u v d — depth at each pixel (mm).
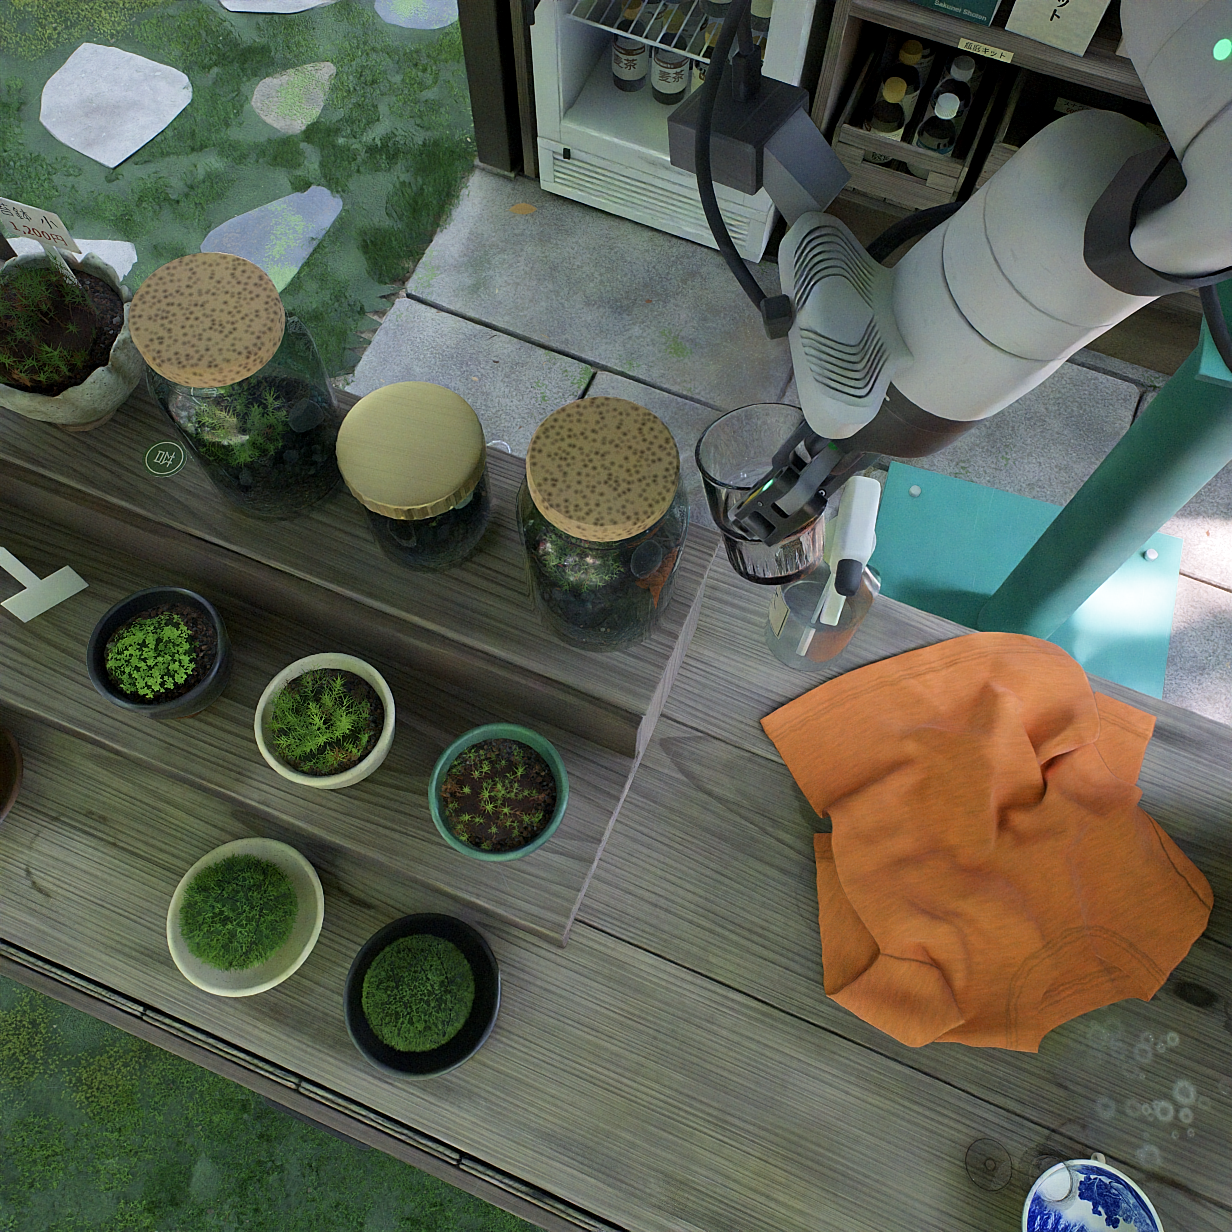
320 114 2231
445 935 818
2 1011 1593
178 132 2203
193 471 781
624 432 604
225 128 2211
